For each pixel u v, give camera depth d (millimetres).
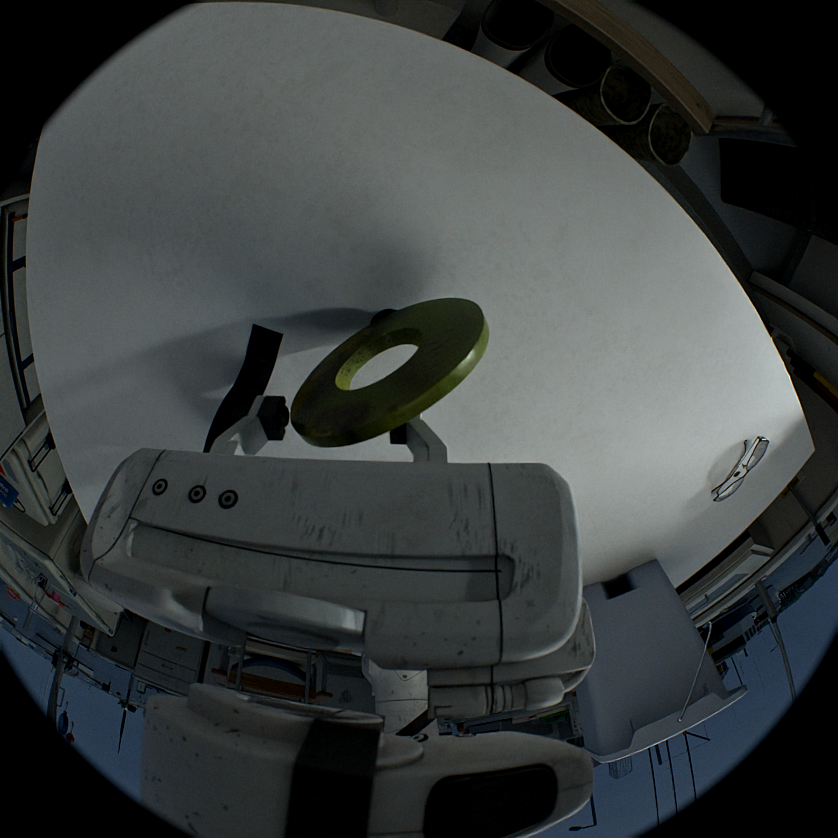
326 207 190
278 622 82
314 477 123
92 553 83
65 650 1311
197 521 107
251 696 85
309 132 158
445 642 84
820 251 583
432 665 82
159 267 197
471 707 79
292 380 266
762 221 723
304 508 114
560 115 152
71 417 268
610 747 296
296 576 99
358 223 199
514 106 151
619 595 504
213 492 116
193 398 269
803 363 821
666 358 267
